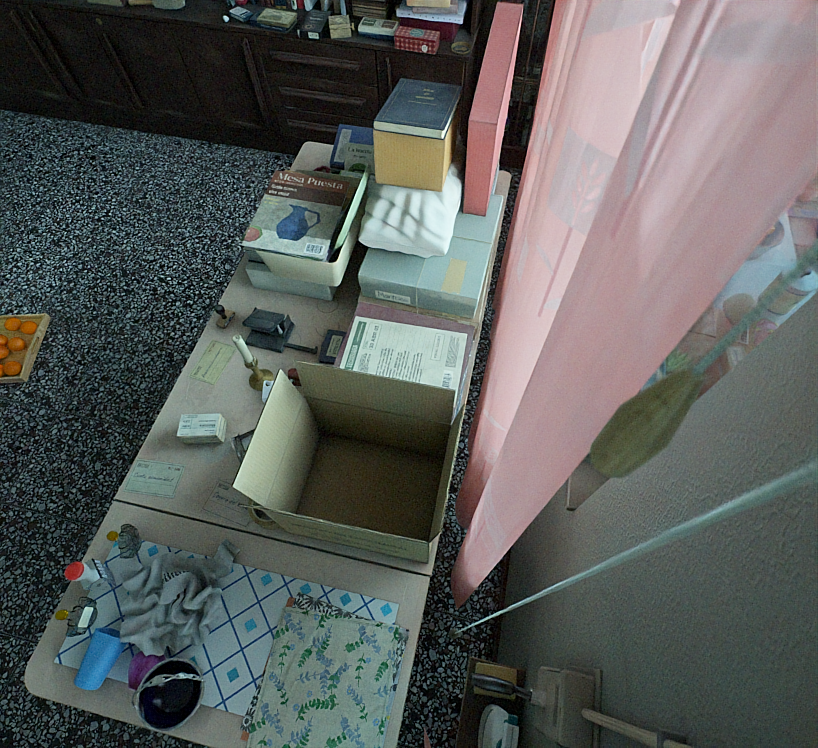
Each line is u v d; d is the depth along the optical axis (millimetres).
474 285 1297
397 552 1076
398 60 2319
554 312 655
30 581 1800
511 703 1127
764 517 396
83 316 2384
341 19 2266
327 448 1265
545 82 1414
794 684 330
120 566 1125
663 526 576
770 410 415
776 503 384
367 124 2637
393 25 2271
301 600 1090
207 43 2455
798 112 142
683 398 188
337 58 2375
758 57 144
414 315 1295
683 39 169
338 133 1680
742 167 163
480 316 1362
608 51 397
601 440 242
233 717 990
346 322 1465
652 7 354
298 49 2379
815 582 329
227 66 2537
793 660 335
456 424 974
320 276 1314
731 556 430
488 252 1354
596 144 455
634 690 568
